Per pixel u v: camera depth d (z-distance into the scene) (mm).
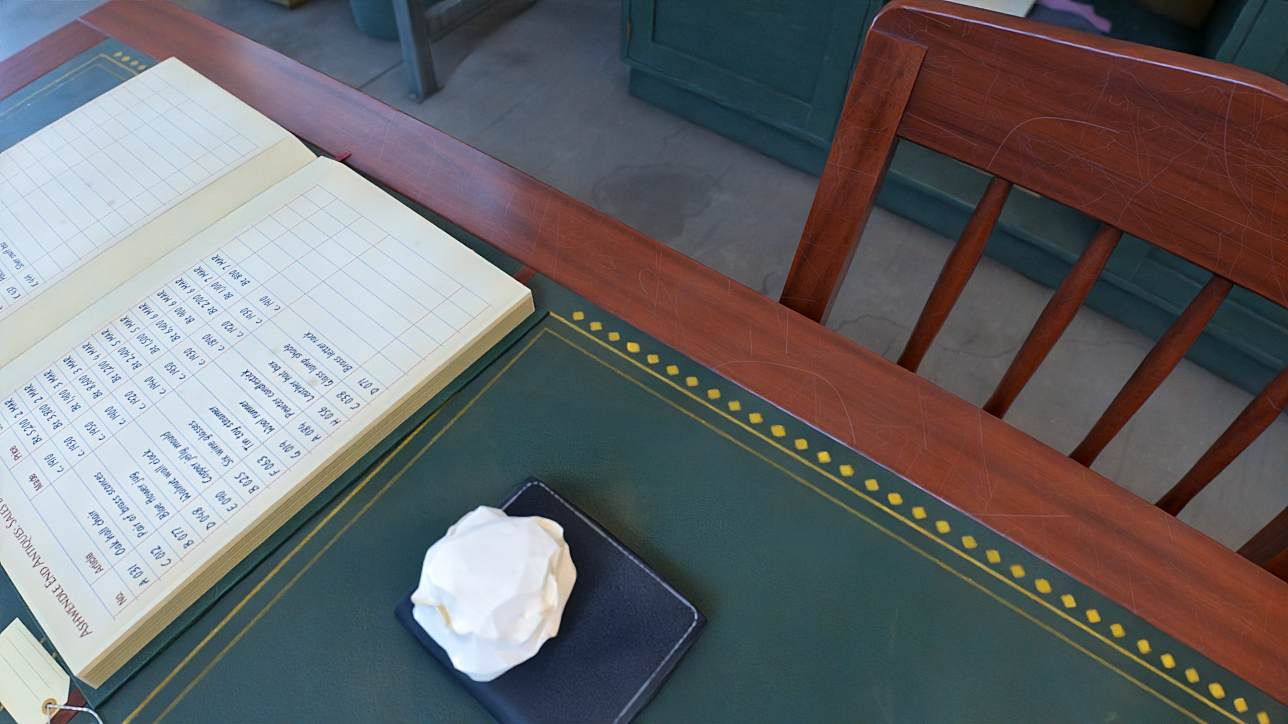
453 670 323
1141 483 1268
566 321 454
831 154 455
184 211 487
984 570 365
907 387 428
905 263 1565
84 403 392
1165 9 1402
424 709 327
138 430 382
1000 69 380
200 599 350
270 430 384
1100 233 406
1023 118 388
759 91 1622
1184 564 365
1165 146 355
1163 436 1324
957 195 1510
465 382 424
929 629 348
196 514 356
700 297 466
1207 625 346
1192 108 338
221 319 426
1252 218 348
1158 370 424
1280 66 998
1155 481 1270
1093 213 395
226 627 346
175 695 327
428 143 550
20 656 333
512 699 312
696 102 1782
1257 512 1232
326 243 461
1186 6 1373
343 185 492
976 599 357
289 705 326
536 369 433
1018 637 346
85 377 402
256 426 385
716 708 328
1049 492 390
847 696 331
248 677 333
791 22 1477
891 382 430
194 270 448
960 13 377
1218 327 1321
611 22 2095
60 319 439
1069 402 1366
